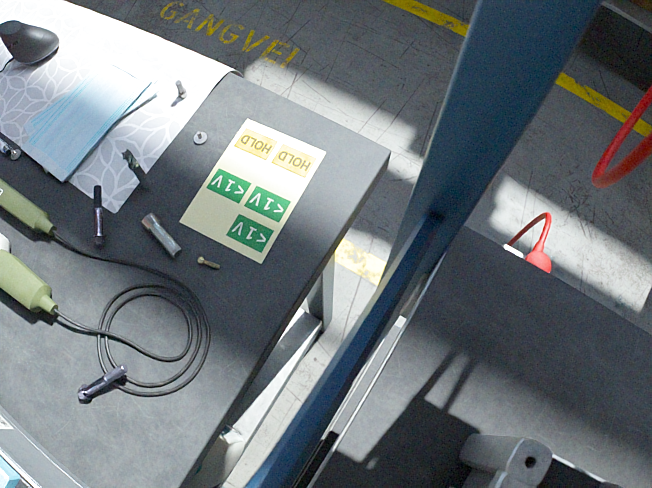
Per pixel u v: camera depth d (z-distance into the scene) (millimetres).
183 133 557
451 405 341
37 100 578
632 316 1368
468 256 380
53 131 544
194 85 577
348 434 335
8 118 570
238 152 546
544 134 1585
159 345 473
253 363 469
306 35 1722
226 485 1213
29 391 453
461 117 221
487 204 1492
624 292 1394
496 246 382
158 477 429
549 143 1573
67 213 522
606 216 1482
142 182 517
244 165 541
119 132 557
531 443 238
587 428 332
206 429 446
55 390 454
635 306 1378
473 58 185
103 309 485
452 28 1743
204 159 544
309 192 530
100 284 494
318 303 1034
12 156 547
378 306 242
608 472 320
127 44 603
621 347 353
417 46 1707
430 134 1576
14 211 499
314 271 501
